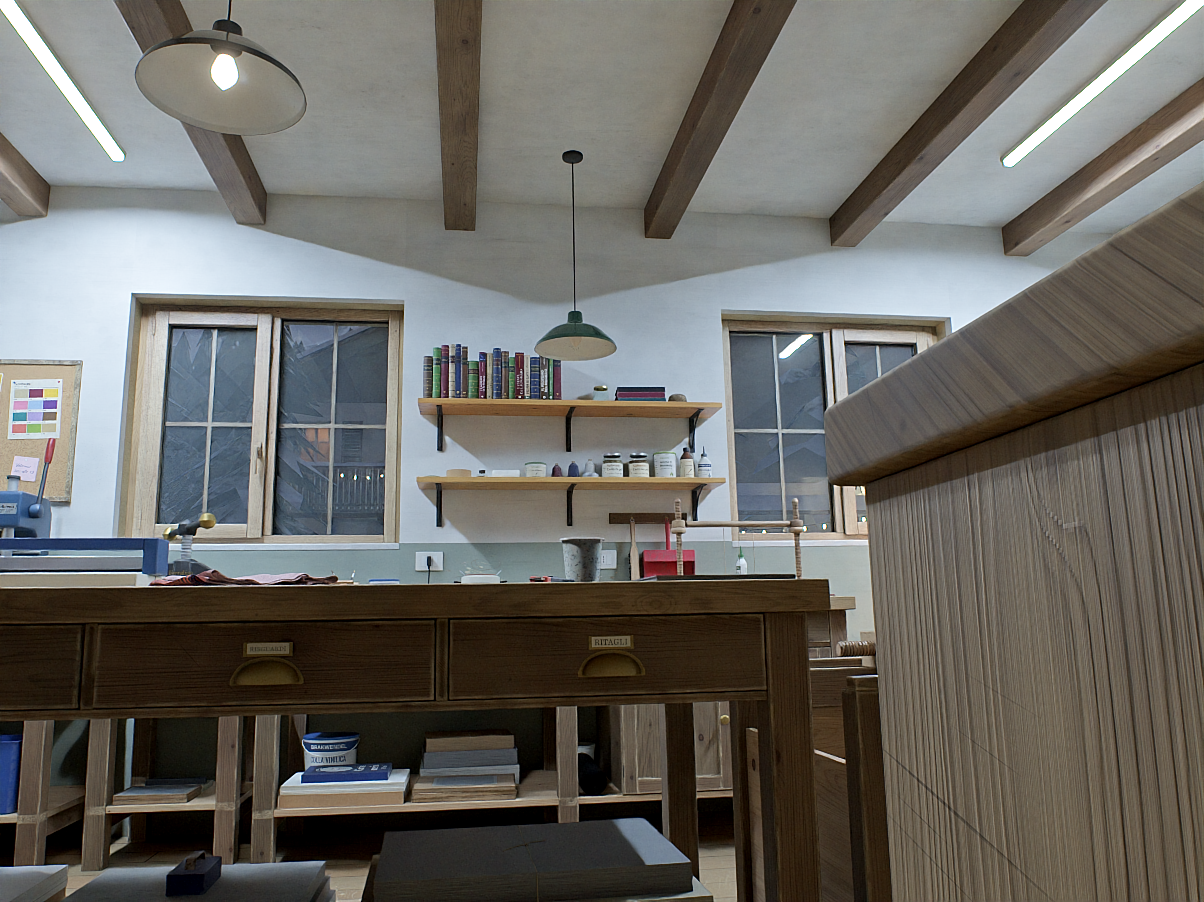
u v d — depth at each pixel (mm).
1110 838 208
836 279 4490
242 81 1991
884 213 4154
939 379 269
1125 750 204
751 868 2052
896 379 296
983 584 263
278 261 4109
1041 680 235
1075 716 222
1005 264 4644
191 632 1307
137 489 3979
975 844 265
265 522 4031
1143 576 200
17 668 1265
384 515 4114
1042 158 3970
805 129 3711
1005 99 3239
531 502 4070
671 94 3447
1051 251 4699
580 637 1385
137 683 1284
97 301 3961
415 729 3823
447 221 4155
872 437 314
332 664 1326
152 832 3605
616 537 4096
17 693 1259
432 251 4221
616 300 4305
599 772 3310
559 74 3307
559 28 3047
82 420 3860
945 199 4355
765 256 4458
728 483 4217
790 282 4451
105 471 3836
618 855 1493
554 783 3481
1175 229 178
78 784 3600
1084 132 3755
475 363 3946
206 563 3826
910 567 306
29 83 3264
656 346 4291
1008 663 250
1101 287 199
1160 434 195
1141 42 3105
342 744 3443
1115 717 208
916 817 300
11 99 3359
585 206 4369
